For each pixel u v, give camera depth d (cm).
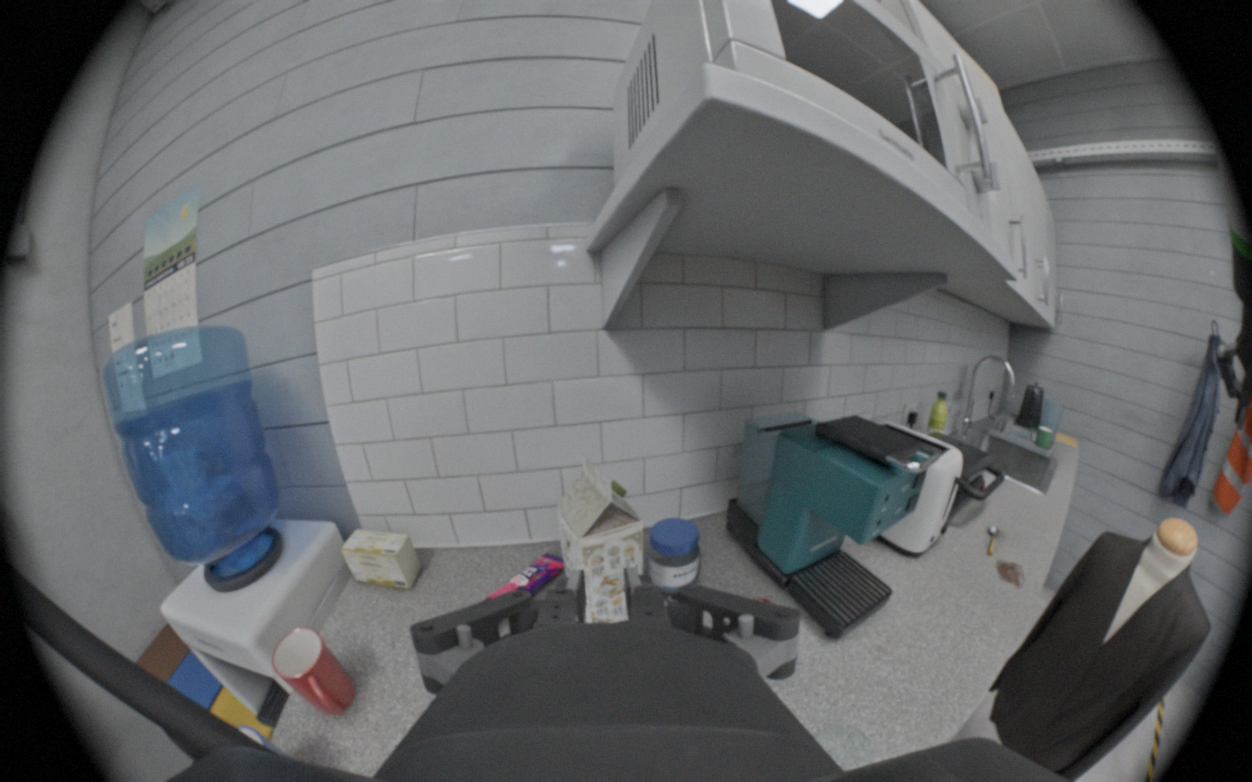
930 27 18.8
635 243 30.6
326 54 21.7
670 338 56.2
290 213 31.8
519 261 46.9
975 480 52.7
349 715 18.3
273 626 21.1
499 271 46.5
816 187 17.7
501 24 31.7
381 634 32.0
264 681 23.7
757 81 9.8
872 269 44.2
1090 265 45.6
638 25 37.7
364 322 42.0
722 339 58.6
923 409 84.9
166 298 21.4
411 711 22.2
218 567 22.5
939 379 84.7
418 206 40.5
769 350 61.7
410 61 29.7
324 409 43.7
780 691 27.2
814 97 13.3
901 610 33.3
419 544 53.9
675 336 56.3
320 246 36.2
